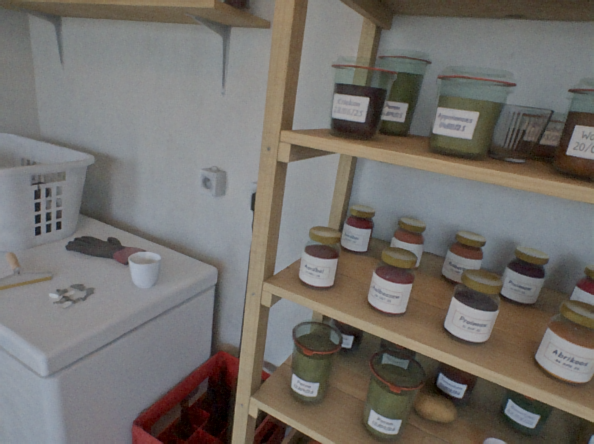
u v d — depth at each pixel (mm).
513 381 549
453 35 851
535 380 551
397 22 899
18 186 1089
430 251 996
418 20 877
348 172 983
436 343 607
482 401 902
